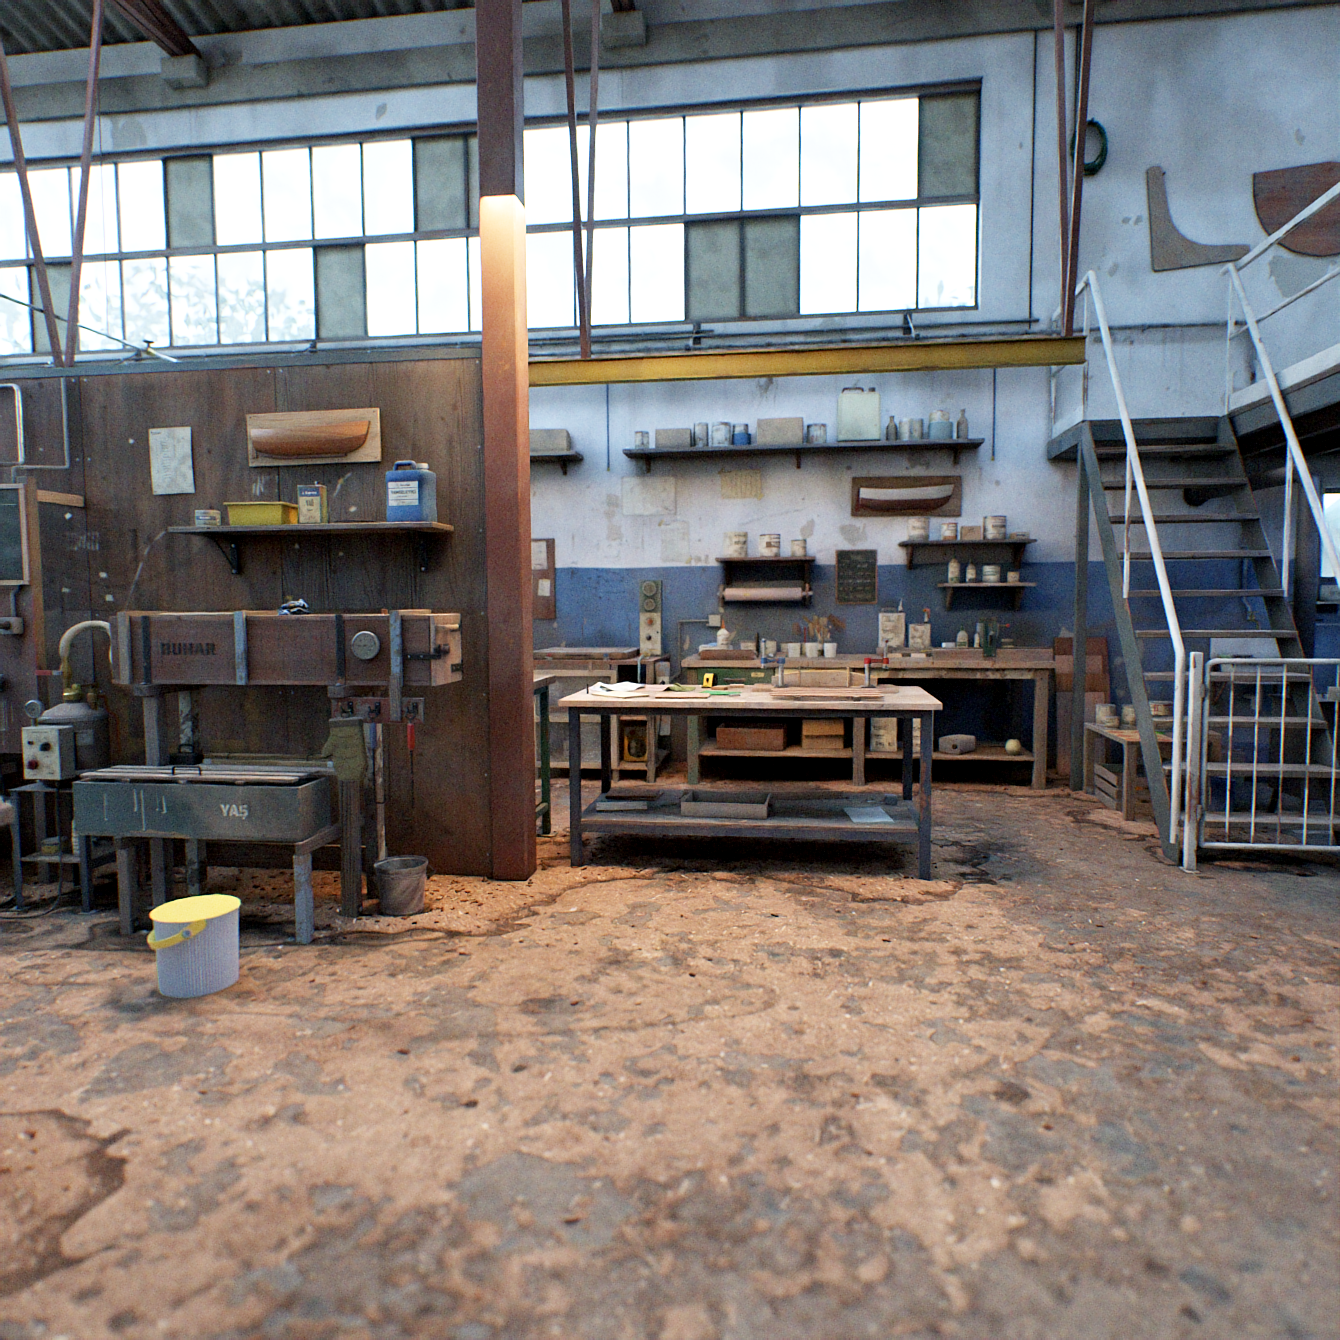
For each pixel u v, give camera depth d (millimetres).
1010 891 3909
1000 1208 1873
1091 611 6550
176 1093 2335
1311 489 4579
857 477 6698
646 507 6946
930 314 6564
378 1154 2070
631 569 7000
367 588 4092
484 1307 1618
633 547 6986
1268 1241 1771
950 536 6409
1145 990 2911
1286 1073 2397
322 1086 2364
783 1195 1918
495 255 3875
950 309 6592
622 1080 2384
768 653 6400
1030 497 6554
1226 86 6192
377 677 3514
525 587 4013
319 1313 1607
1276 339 6257
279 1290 1662
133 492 4221
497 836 4055
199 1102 2292
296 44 7085
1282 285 6228
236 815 3358
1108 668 6561
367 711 3511
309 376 4061
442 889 3935
